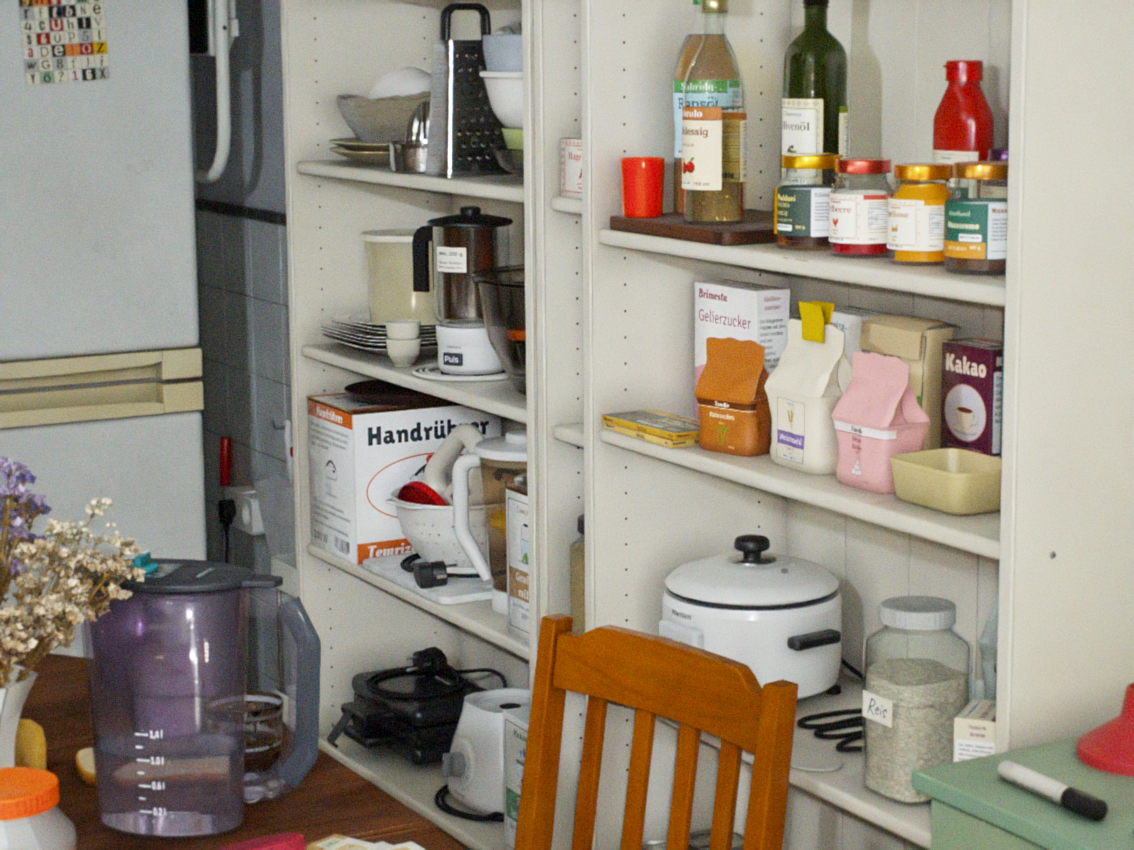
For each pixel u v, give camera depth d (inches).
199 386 166.51
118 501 164.82
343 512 142.57
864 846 115.77
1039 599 87.21
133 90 161.13
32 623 83.90
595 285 111.85
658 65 111.80
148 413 164.96
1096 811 78.33
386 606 150.96
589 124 110.46
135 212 162.43
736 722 98.39
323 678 149.53
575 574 118.31
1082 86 84.72
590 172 110.83
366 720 143.35
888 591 112.15
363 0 144.24
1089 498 87.69
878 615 113.02
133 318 163.45
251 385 184.25
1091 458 87.45
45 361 160.86
